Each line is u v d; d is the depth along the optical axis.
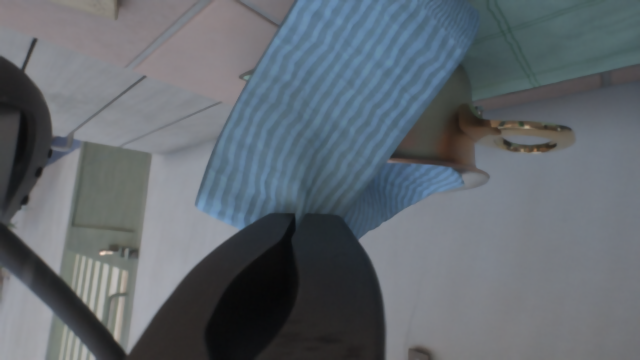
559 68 0.246
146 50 0.249
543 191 0.301
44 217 2.136
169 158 0.898
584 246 0.276
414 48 0.147
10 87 0.103
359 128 0.154
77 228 1.489
